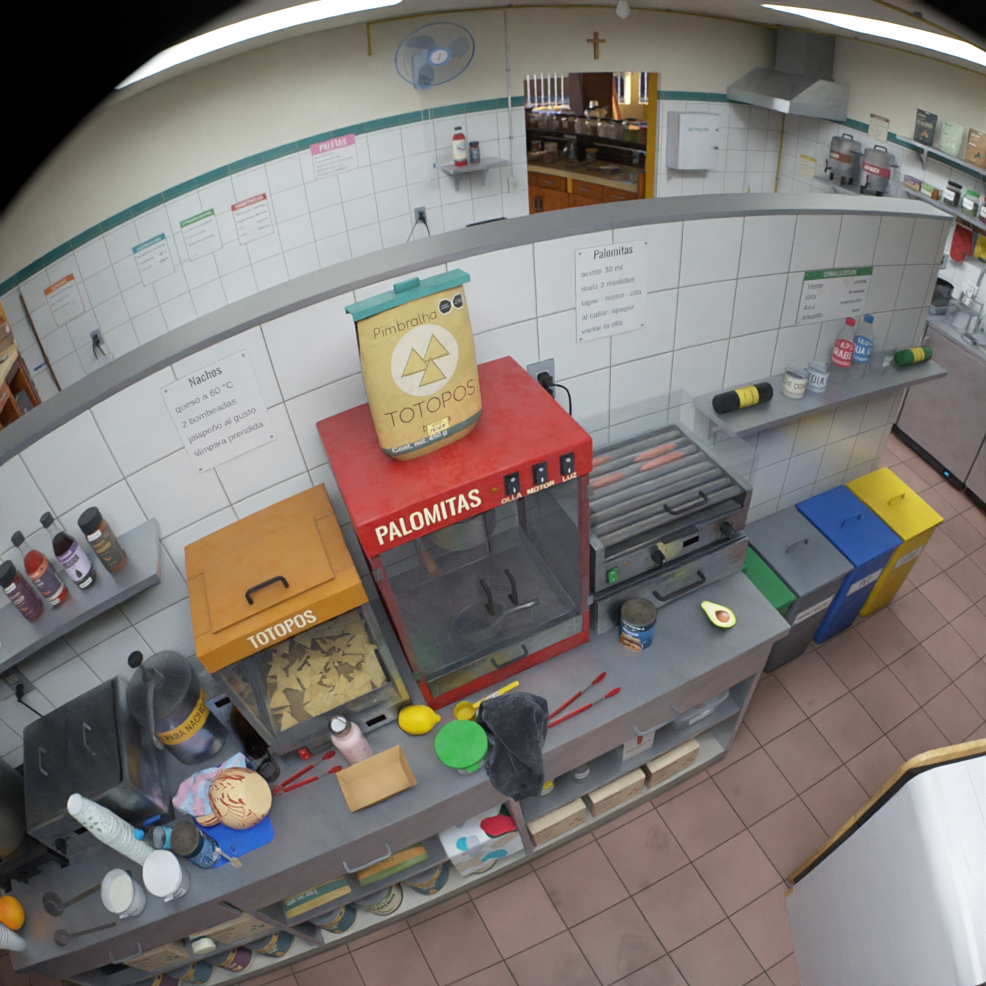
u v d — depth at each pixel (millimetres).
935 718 2530
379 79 2380
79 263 2209
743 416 1764
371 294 1134
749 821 2301
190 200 2378
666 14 2608
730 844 2250
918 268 1813
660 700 1618
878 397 2294
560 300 1370
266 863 1320
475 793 1513
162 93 1754
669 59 2928
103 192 1995
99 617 1281
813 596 2275
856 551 2316
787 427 2156
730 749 2482
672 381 1738
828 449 2391
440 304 939
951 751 1256
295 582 1162
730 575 1826
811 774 2405
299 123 2376
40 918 1135
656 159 3603
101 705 1284
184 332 1036
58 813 1107
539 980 1961
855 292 1774
